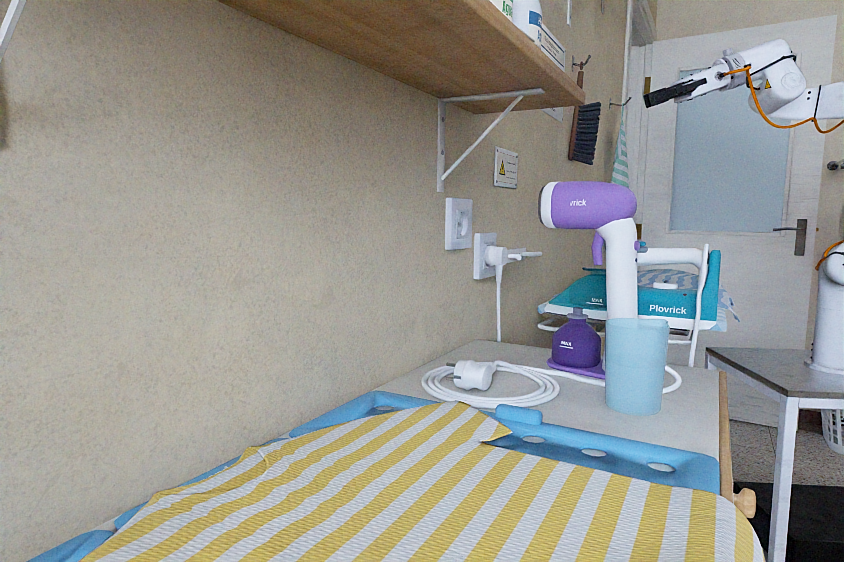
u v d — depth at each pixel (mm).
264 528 365
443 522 374
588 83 1696
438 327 873
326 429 537
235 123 485
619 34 2103
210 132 462
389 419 563
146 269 418
